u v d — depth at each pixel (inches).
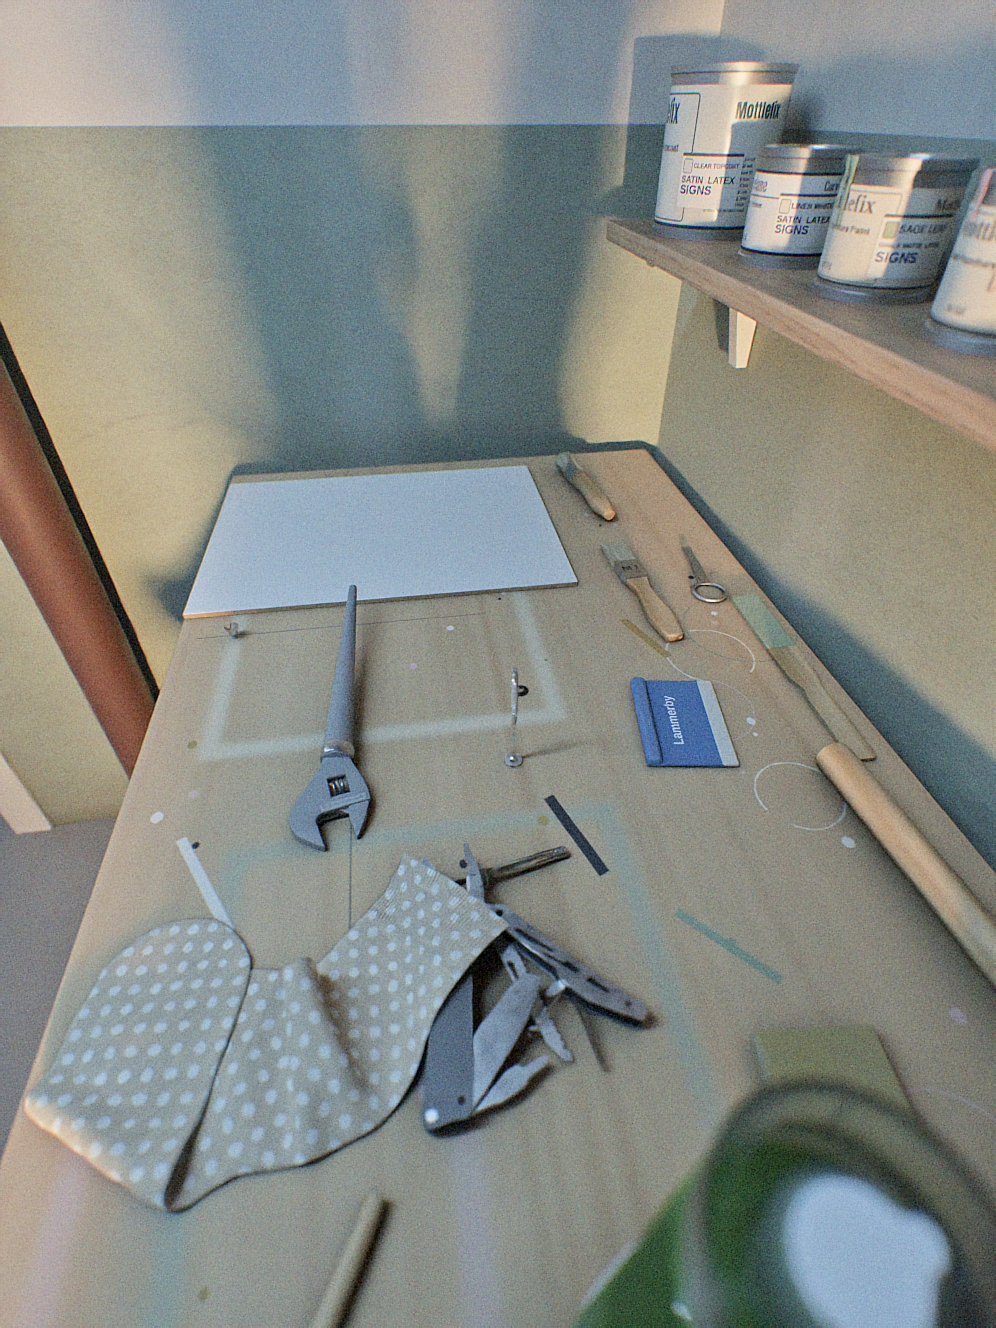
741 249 21.41
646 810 19.48
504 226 33.18
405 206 32.03
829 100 23.28
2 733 47.82
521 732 21.90
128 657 41.87
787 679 23.91
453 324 35.61
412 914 16.52
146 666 46.16
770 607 27.33
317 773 19.74
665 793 19.96
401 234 32.71
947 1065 14.31
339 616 26.86
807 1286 4.66
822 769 20.26
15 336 32.86
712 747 21.18
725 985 15.61
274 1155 13.00
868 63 21.34
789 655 24.70
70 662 40.10
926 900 16.62
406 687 23.59
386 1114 13.52
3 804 51.48
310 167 30.54
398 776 20.47
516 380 37.96
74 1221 12.32
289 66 28.32
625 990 15.53
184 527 40.33
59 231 30.58
